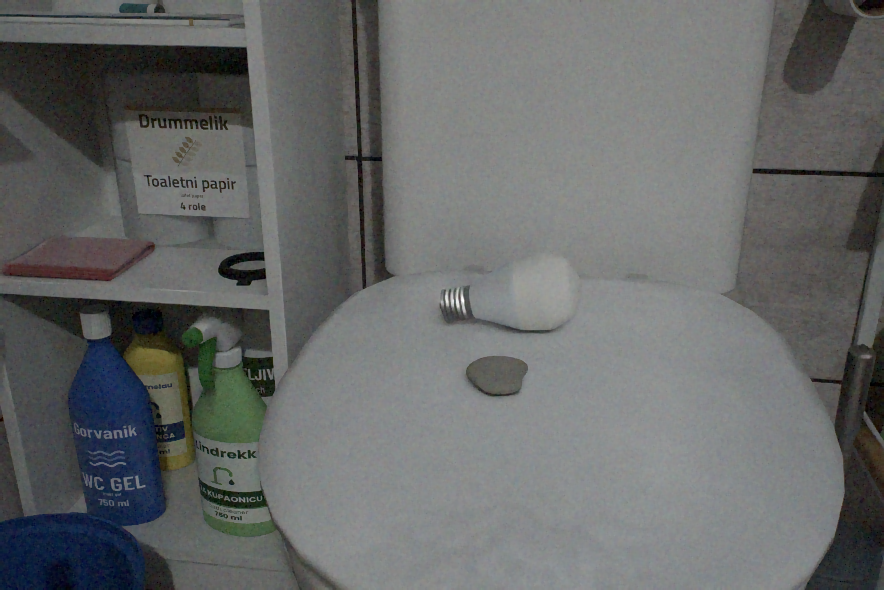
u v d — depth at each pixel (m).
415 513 0.436
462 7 0.770
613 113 0.783
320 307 0.947
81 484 1.058
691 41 0.750
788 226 0.965
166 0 0.871
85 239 0.946
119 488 0.981
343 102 0.994
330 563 0.414
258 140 0.765
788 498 0.451
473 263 0.859
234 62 0.990
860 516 1.083
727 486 0.458
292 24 0.804
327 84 0.926
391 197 0.852
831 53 0.893
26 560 0.840
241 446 0.935
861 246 0.960
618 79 0.771
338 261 1.010
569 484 0.456
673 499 0.445
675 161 0.790
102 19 0.772
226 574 0.985
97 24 0.771
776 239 0.972
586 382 0.565
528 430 0.507
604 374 0.576
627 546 0.412
